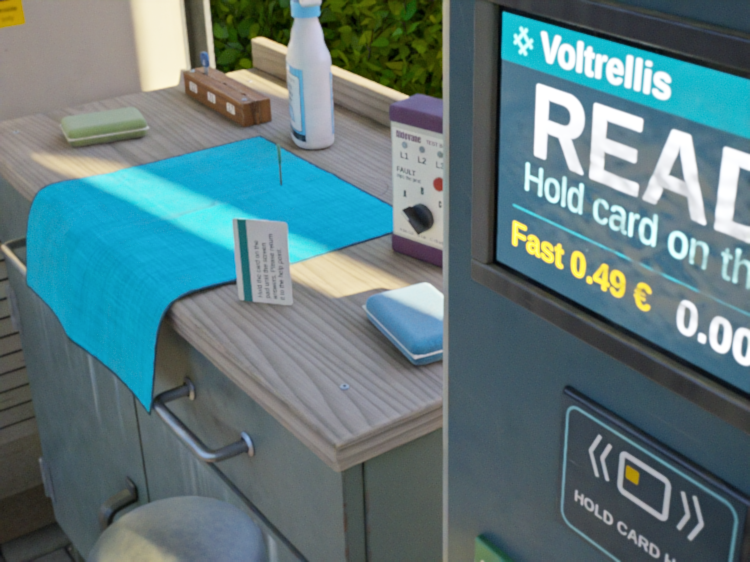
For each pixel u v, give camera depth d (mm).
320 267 1132
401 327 969
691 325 367
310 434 894
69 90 1804
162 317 1070
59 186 1329
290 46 1407
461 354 489
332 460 874
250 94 1533
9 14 1707
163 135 1496
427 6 2817
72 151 1451
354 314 1043
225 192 1311
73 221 1242
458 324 485
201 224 1229
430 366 958
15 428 1970
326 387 933
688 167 350
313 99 1398
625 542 427
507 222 433
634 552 424
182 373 1142
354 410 902
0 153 1451
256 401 967
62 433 1637
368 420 888
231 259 1150
